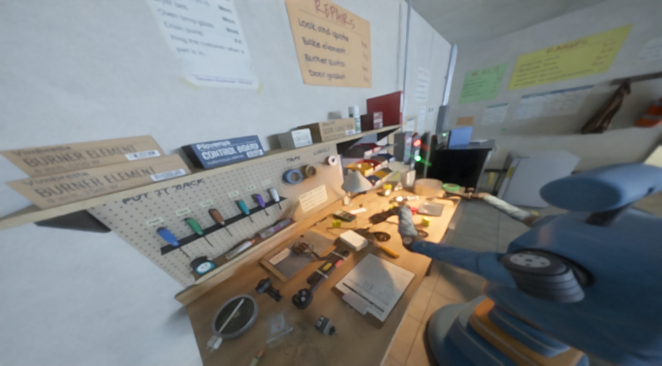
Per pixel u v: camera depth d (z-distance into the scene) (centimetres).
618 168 39.1
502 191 225.7
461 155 227.0
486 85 286.2
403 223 79.9
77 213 44.7
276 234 89.8
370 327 56.3
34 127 41.6
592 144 251.2
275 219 99.0
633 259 34.0
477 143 238.2
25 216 29.8
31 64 39.5
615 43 203.5
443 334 96.8
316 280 75.7
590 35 210.3
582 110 241.5
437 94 270.1
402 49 157.5
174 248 61.6
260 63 74.3
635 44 197.1
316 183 116.3
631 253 34.8
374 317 58.7
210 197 71.4
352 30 106.9
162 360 76.5
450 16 175.5
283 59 81.0
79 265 52.3
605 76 218.1
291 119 92.4
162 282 68.9
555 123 262.2
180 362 82.7
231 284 82.4
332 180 128.3
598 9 199.7
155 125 56.3
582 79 229.1
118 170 37.4
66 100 43.8
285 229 93.5
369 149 125.9
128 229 56.2
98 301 57.2
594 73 221.5
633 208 51.0
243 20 66.1
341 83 111.8
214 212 69.3
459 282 138.5
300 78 90.0
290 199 103.3
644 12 185.8
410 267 76.0
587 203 38.1
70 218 40.6
